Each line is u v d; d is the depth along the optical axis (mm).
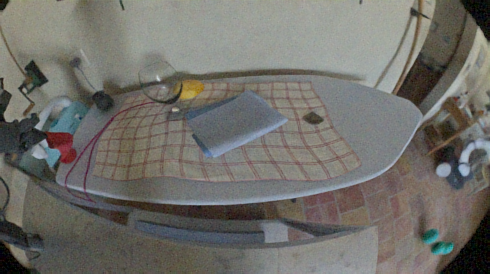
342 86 376
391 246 449
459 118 426
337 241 147
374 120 284
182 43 380
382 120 282
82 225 163
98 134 312
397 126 265
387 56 390
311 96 346
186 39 370
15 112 408
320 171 222
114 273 99
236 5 287
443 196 503
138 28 308
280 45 404
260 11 304
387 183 854
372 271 78
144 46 366
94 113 376
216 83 404
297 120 299
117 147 280
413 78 970
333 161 230
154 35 340
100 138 303
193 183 227
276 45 405
